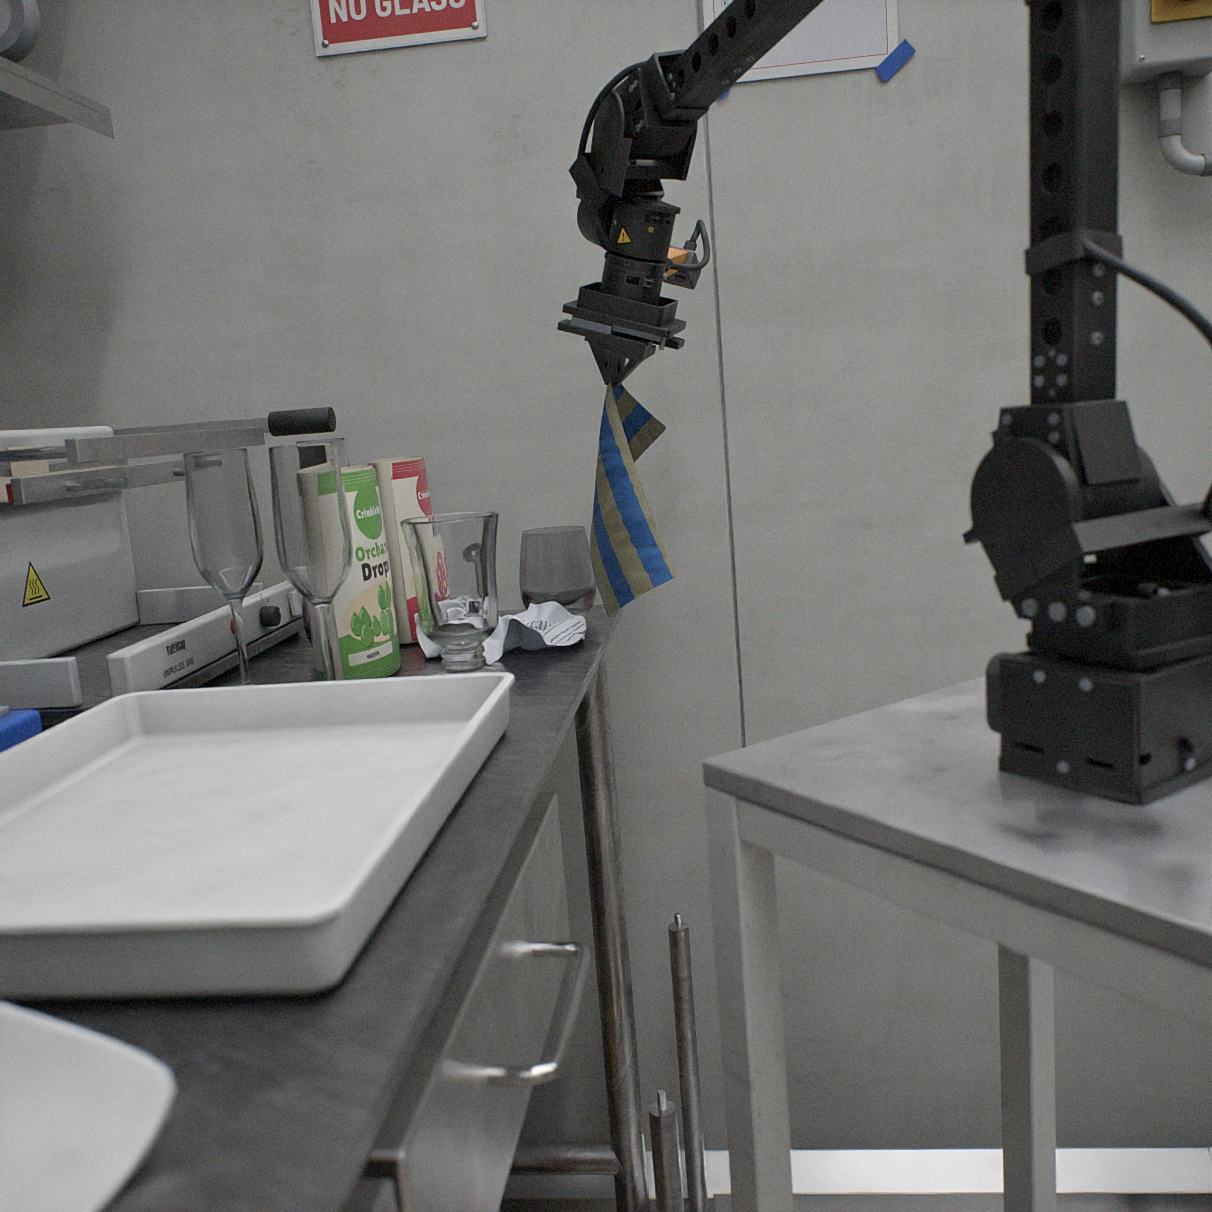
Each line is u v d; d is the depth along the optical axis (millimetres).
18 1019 395
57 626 1168
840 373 1328
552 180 1323
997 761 672
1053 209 619
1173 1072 1436
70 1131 373
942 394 1321
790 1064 1487
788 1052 1484
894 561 1360
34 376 1427
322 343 1383
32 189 1386
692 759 1428
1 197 1391
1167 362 1290
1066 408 613
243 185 1359
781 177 1297
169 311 1395
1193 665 601
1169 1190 1418
